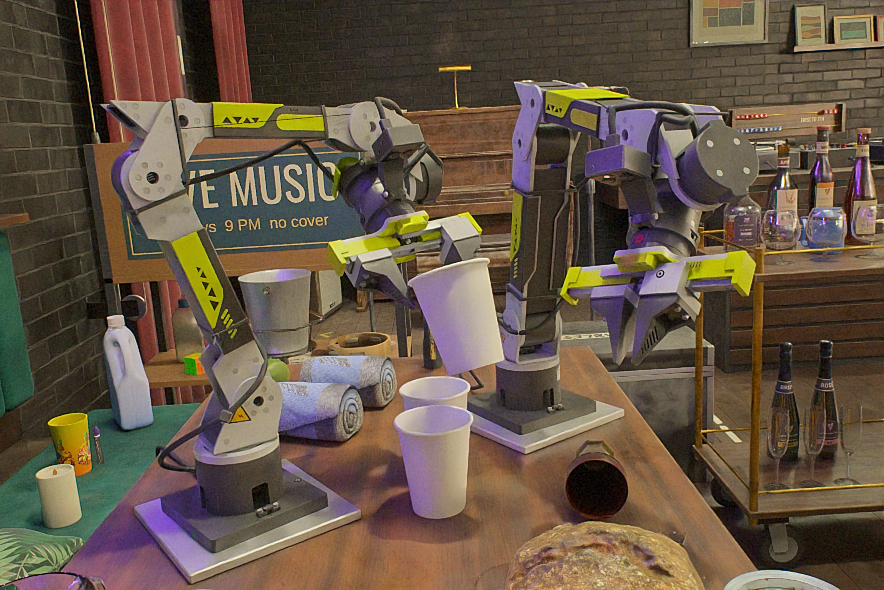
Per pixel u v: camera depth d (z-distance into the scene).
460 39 5.545
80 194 2.793
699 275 0.671
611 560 0.607
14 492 1.690
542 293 1.066
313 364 1.250
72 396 2.638
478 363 0.783
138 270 2.365
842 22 5.552
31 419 2.368
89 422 2.102
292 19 5.497
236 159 2.302
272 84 5.587
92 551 0.843
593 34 5.556
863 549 2.102
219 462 0.836
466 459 0.872
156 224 0.773
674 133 0.718
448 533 0.835
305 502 0.869
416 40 5.541
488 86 5.615
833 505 1.966
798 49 5.491
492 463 1.003
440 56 5.566
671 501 0.874
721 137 0.680
